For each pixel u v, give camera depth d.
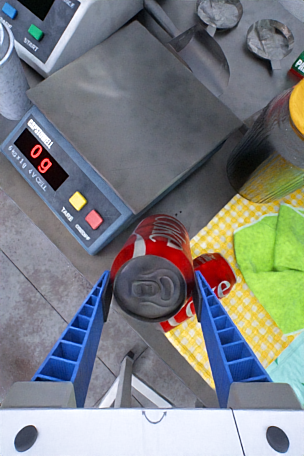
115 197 0.322
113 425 0.079
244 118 0.433
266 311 0.364
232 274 0.318
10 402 0.095
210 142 0.325
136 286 0.172
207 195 0.399
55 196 0.340
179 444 0.074
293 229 0.374
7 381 1.046
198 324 0.355
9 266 1.143
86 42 0.404
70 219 0.337
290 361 0.351
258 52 0.463
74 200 0.327
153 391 0.884
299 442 0.075
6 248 1.159
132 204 0.301
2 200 1.206
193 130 0.327
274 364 0.349
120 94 0.333
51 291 1.131
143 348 1.103
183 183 0.401
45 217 0.376
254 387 0.101
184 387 1.079
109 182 0.305
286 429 0.078
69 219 0.337
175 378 1.085
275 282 0.346
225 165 0.412
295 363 0.351
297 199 0.405
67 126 0.318
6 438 0.076
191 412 0.082
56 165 0.336
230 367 0.116
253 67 0.457
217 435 0.076
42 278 1.141
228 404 0.106
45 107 0.322
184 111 0.333
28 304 1.114
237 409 0.084
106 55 0.344
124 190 0.304
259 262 0.373
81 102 0.327
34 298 1.121
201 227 0.387
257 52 0.463
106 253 0.370
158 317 0.178
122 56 0.346
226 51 0.461
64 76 0.333
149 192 0.306
